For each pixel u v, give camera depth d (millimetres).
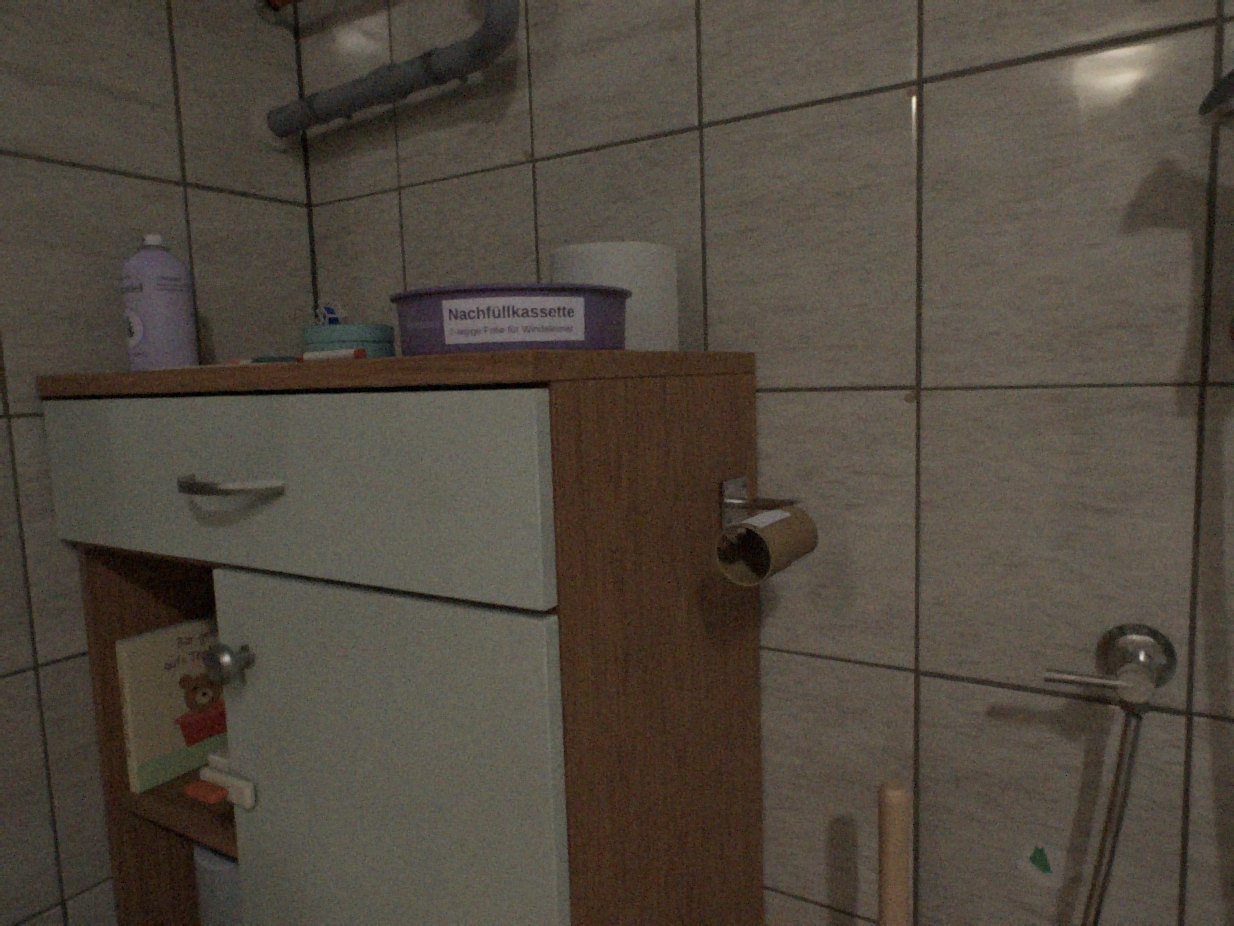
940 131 699
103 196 894
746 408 788
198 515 723
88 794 900
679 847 700
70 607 879
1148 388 642
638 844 642
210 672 683
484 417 542
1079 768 697
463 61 879
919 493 741
